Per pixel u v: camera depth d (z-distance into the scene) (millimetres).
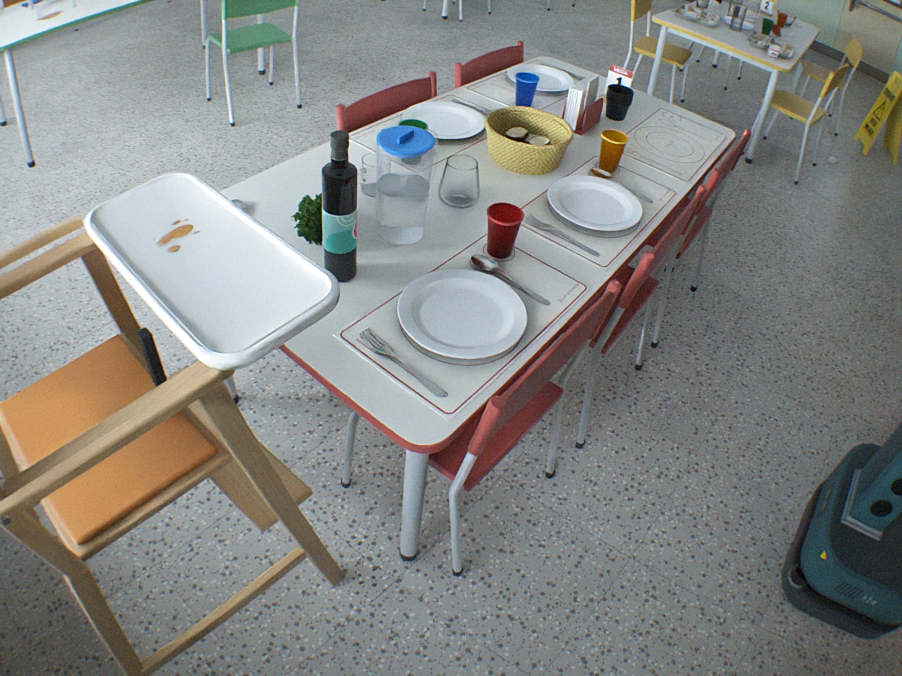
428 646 1097
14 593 968
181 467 807
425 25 4364
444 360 1029
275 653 1035
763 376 1827
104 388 898
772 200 2786
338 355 1017
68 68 3433
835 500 1142
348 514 1363
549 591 1228
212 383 689
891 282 2308
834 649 1014
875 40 4962
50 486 523
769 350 1929
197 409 1154
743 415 1690
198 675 950
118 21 4232
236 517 1308
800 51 3045
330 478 1442
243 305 802
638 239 1370
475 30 4365
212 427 1125
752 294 2177
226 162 2609
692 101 3709
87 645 930
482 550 1314
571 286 1214
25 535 537
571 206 1439
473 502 1425
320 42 3919
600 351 1408
